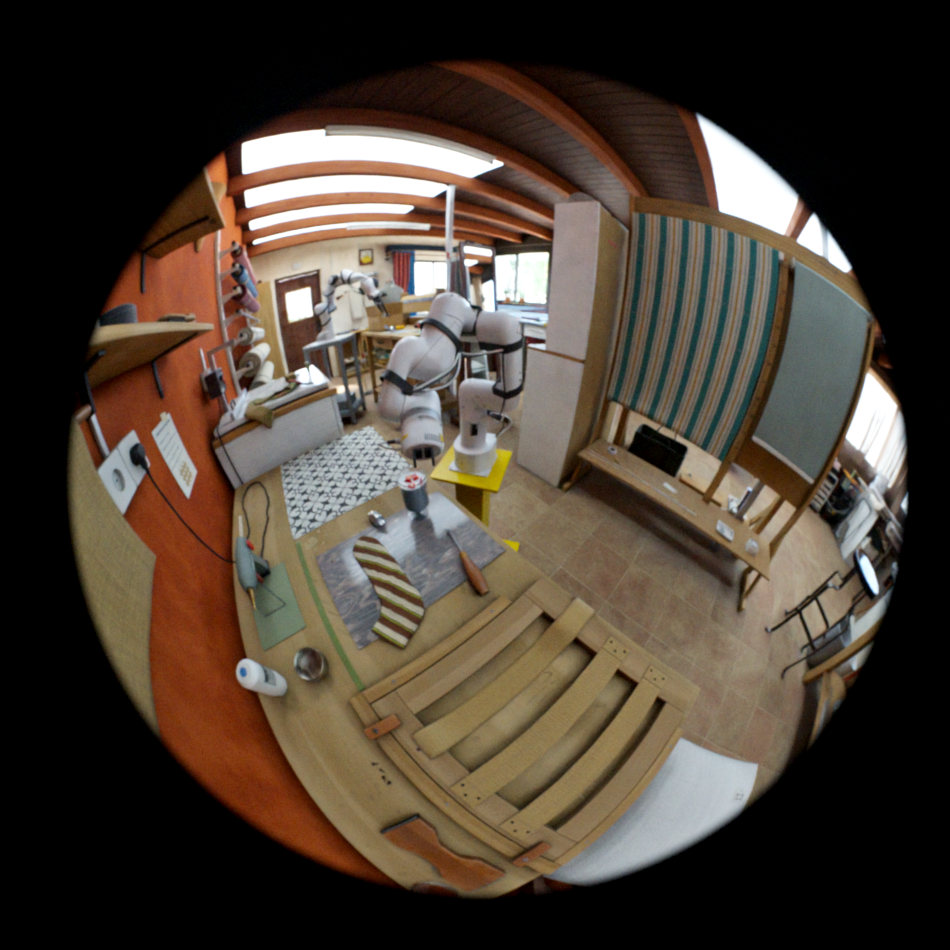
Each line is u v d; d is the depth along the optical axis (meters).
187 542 0.285
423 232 2.917
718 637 0.786
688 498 1.201
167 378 0.271
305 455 0.833
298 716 0.225
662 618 0.950
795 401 0.526
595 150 0.533
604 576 1.177
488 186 1.430
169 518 0.239
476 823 0.118
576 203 0.680
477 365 1.977
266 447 0.741
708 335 0.784
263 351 1.393
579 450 1.691
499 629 0.400
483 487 0.760
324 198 1.036
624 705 0.267
